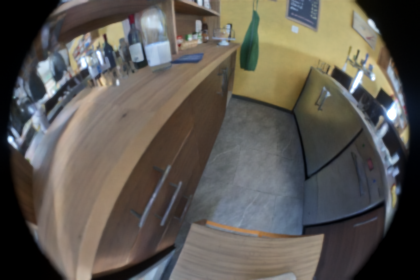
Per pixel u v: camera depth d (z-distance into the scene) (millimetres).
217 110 869
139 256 210
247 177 1019
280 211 782
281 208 798
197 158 667
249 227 733
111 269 81
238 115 1557
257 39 980
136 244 205
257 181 987
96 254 67
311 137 951
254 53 1139
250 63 1173
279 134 1341
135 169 205
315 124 900
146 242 259
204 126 636
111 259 99
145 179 243
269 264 152
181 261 176
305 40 715
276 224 713
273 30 830
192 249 201
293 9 466
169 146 327
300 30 650
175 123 328
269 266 147
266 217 769
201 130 601
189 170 572
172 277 138
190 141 486
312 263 101
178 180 456
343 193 335
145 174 241
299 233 602
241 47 1154
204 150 788
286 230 656
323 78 701
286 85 1322
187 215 815
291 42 841
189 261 177
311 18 425
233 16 858
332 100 610
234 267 163
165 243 434
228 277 143
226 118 1517
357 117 304
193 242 214
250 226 737
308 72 1010
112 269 84
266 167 1071
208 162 1127
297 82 1204
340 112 507
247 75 1465
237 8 751
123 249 149
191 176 635
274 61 1148
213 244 210
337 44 440
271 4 551
